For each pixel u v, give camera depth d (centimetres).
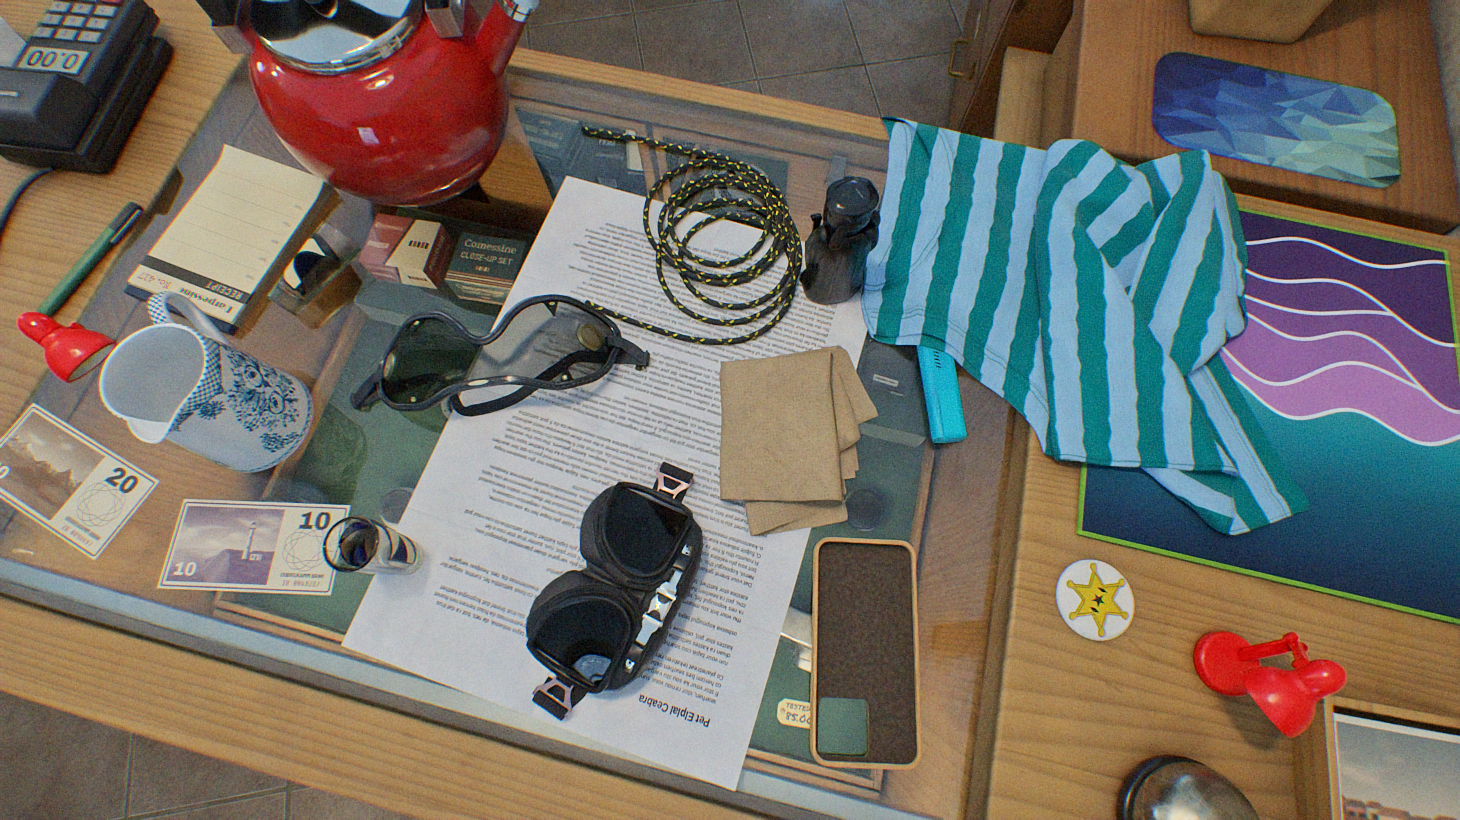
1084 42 67.5
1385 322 54.7
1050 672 46.1
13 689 45.4
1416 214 61.1
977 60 140.3
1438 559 48.3
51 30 58.4
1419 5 69.5
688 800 43.5
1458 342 54.1
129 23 60.0
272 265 55.6
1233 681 45.0
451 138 49.0
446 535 49.1
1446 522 49.2
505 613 47.3
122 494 50.0
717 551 48.8
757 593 47.8
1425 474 50.4
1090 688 45.7
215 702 45.3
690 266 55.5
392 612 47.3
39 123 53.9
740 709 45.3
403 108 45.9
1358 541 48.8
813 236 48.3
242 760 44.1
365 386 52.2
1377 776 42.1
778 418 49.9
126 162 59.9
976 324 54.0
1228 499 48.8
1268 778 43.9
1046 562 48.5
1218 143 63.1
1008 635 47.0
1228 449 50.8
